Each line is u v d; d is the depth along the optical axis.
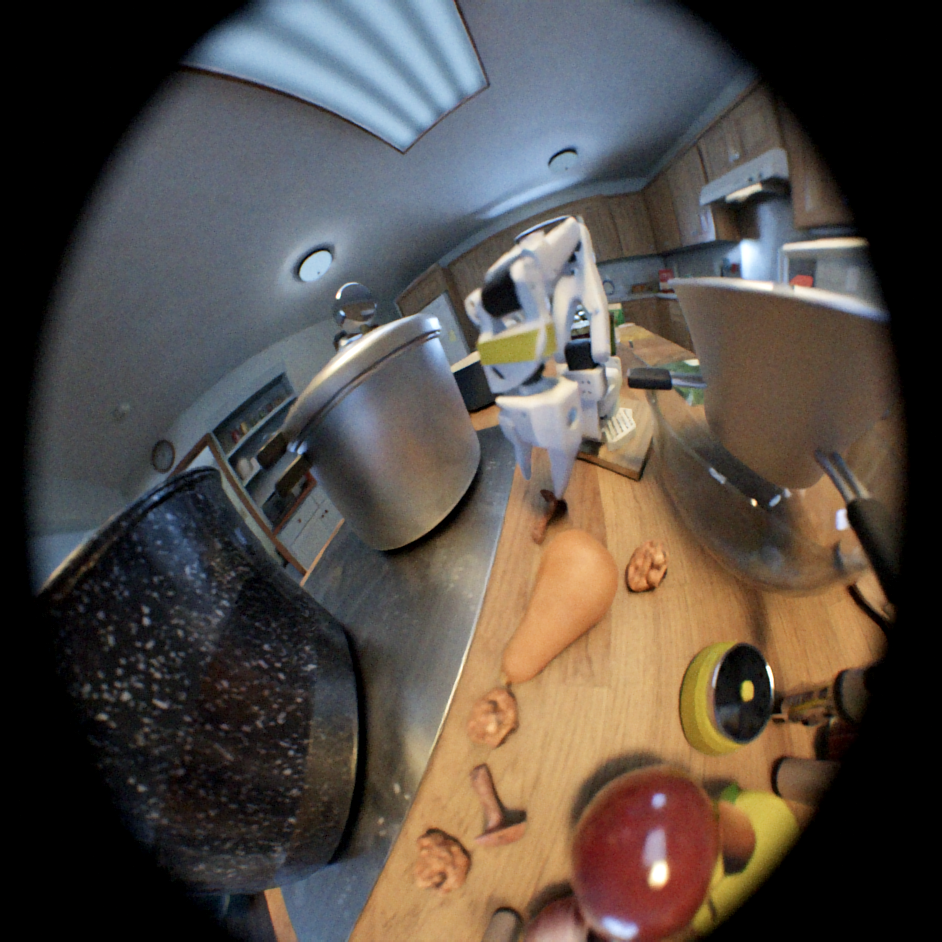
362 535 0.280
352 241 1.087
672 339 1.272
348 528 0.456
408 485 0.239
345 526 0.474
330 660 0.135
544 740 0.081
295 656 0.099
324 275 1.239
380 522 0.250
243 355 1.060
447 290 2.408
